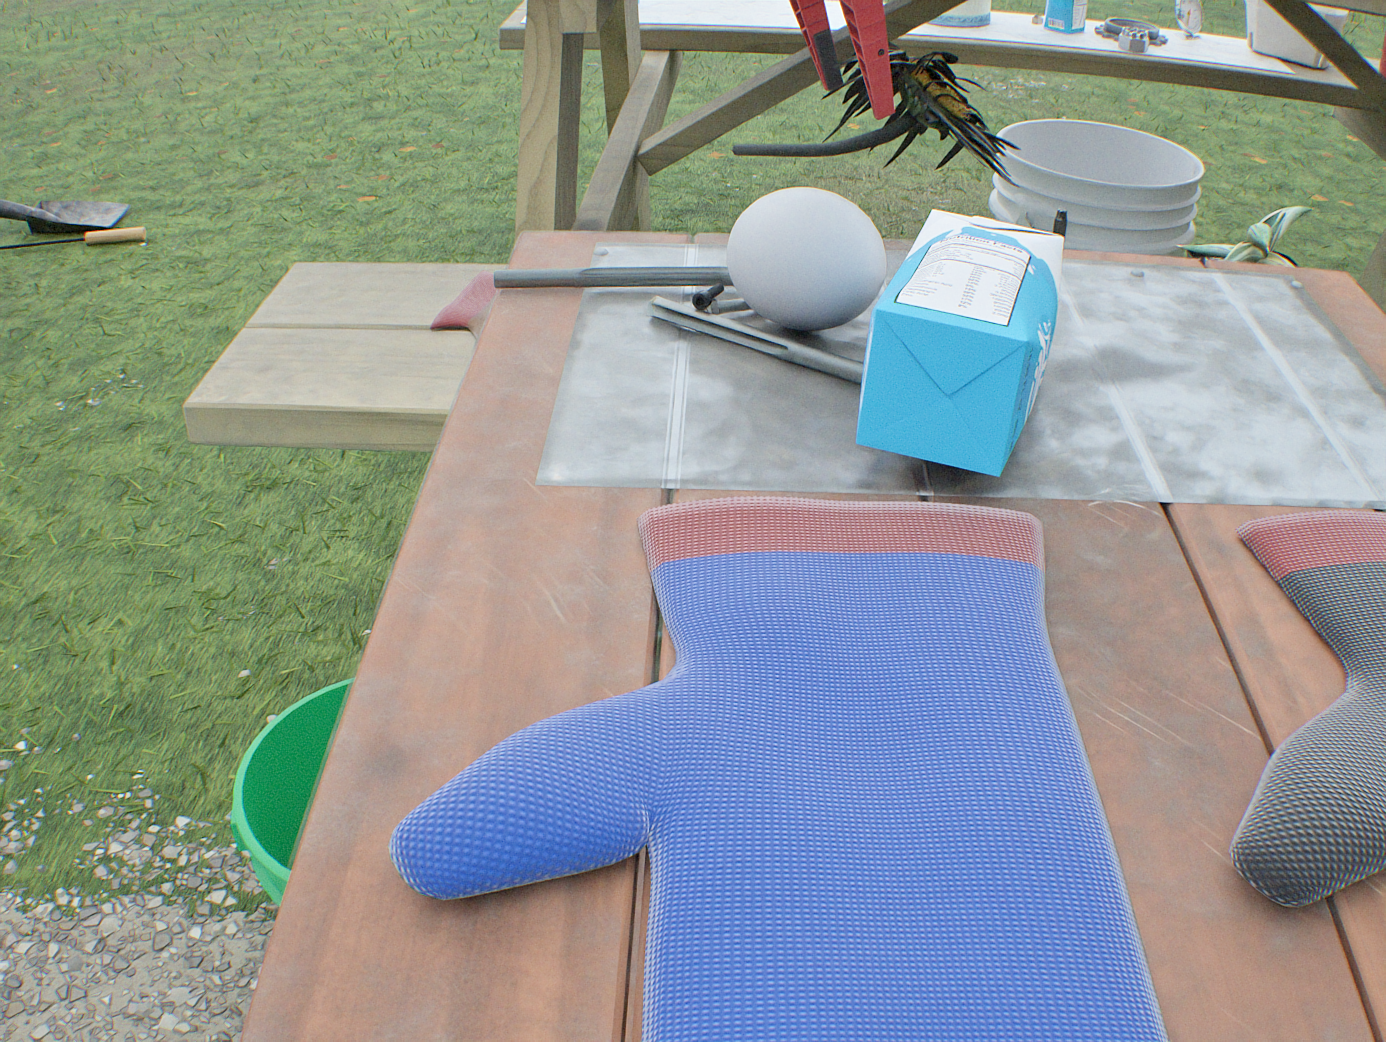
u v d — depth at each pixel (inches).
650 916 12.62
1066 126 76.78
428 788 14.37
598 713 14.67
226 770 50.85
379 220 100.55
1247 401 22.32
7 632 57.43
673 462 20.16
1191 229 71.93
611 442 20.62
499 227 99.12
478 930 12.75
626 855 13.23
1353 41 169.52
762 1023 11.35
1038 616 16.78
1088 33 85.19
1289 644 16.69
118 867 46.13
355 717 15.29
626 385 22.16
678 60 89.73
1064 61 81.01
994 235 20.99
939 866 13.03
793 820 13.52
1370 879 13.22
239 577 61.65
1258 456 20.74
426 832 13.02
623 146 65.40
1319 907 12.93
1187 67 80.47
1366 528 18.22
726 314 24.56
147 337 83.51
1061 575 17.92
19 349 82.40
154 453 71.10
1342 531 18.17
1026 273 19.87
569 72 52.92
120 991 41.36
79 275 92.74
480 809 13.19
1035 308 19.29
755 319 24.41
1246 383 22.90
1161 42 83.54
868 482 19.79
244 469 69.78
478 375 22.43
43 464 70.03
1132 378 22.87
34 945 42.56
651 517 18.45
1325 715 14.97
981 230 21.17
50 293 90.10
